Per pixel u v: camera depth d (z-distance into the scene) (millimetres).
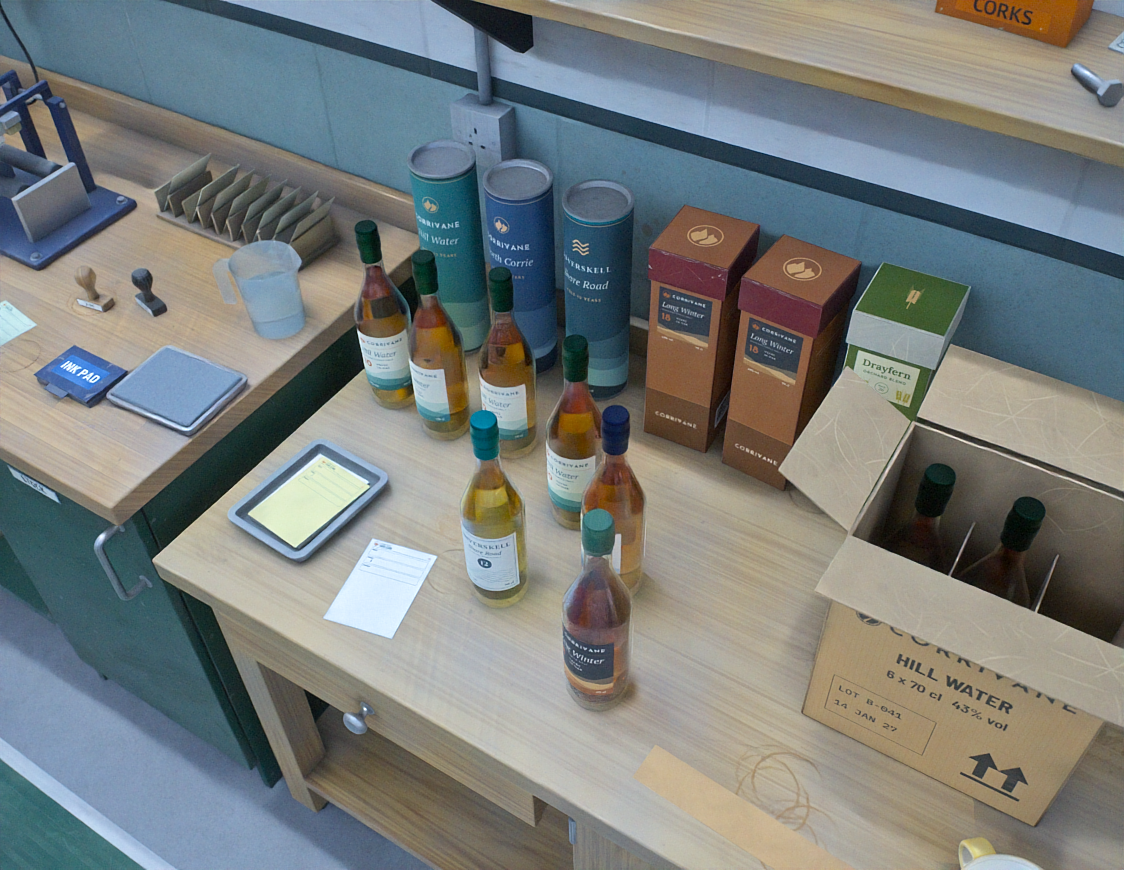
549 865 1754
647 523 1442
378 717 1413
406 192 1796
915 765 1180
